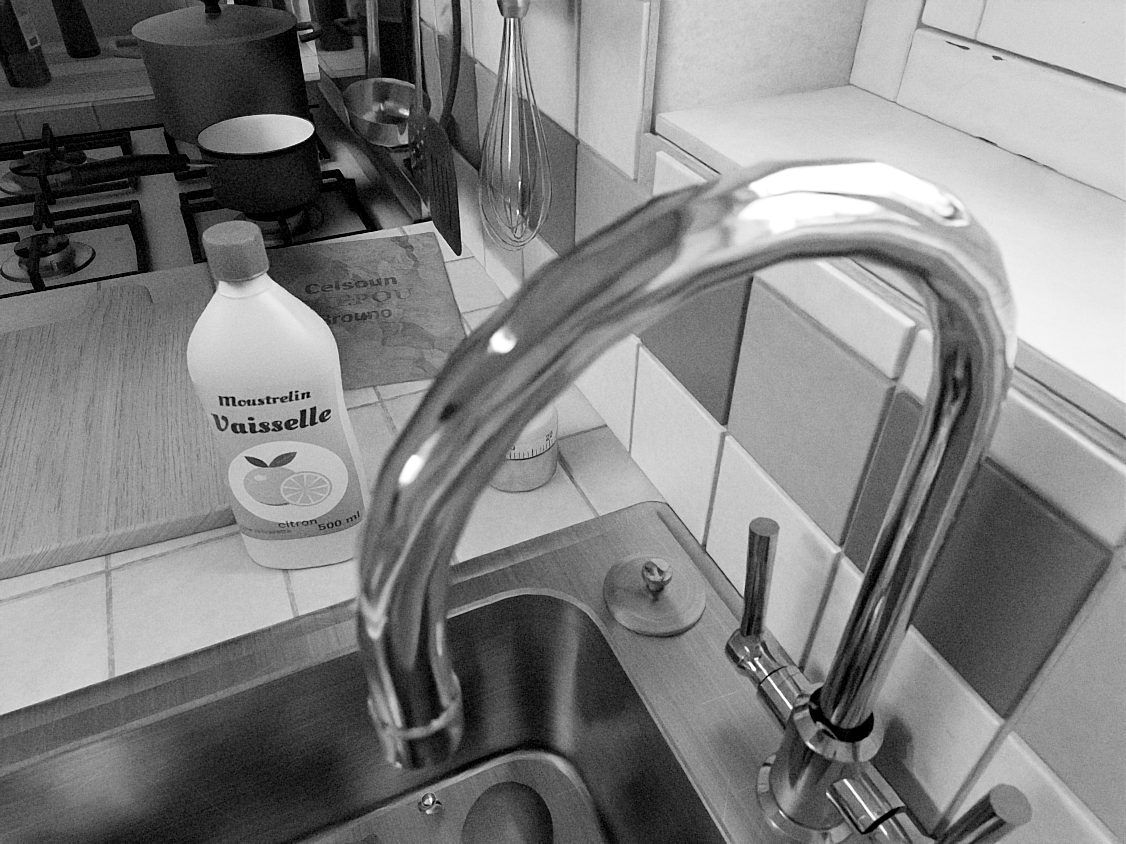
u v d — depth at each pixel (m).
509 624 0.549
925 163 0.440
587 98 0.549
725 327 0.465
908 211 0.183
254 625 0.514
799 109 0.507
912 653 0.389
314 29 1.195
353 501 0.526
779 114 0.499
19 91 1.318
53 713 0.461
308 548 0.536
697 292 0.171
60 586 0.536
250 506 0.508
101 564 0.551
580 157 0.582
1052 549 0.301
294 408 0.467
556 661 0.569
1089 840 0.320
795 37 0.510
